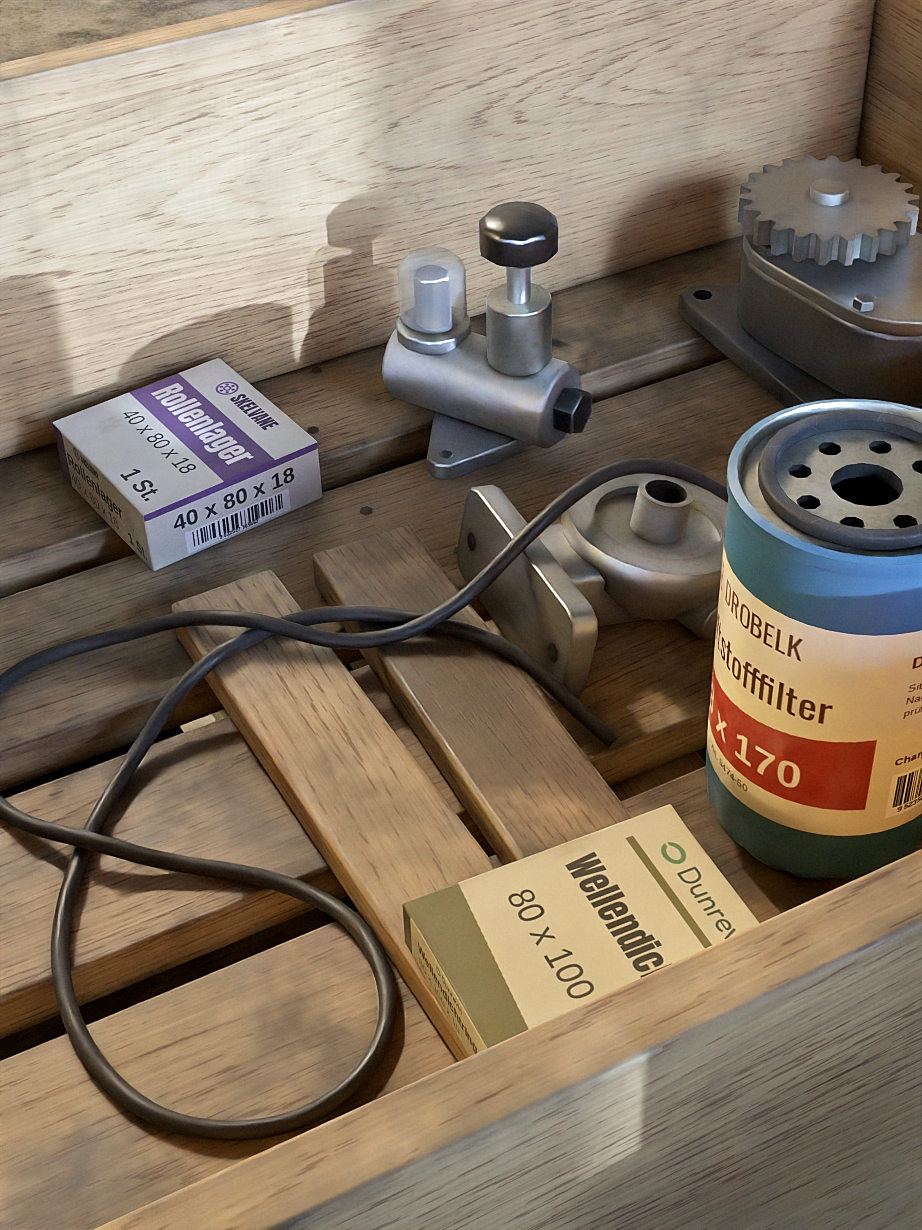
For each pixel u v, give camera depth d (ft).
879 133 3.525
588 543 2.606
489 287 3.343
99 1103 2.099
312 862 2.369
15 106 2.717
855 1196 1.706
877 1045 1.545
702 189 3.451
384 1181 1.297
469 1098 1.343
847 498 2.154
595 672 2.631
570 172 3.279
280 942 2.779
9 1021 2.241
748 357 3.179
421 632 2.576
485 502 2.679
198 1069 2.131
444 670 2.544
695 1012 1.397
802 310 3.063
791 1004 1.431
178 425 2.929
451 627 2.582
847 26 3.391
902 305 2.976
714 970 1.427
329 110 2.973
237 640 2.566
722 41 3.273
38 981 2.233
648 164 3.354
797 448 2.120
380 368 3.244
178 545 2.827
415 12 2.945
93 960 2.257
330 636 2.565
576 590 2.529
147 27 6.716
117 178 2.863
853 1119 1.607
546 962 2.065
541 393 2.906
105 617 2.747
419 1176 1.314
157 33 2.800
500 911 2.123
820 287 3.024
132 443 2.894
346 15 2.890
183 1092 2.107
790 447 2.122
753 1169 1.569
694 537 2.684
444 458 2.985
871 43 3.459
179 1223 1.271
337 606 2.621
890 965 1.473
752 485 2.068
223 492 2.825
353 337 3.260
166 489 2.800
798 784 2.182
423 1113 1.334
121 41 2.781
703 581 2.588
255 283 3.097
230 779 2.485
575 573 2.586
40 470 3.034
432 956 2.080
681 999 1.406
